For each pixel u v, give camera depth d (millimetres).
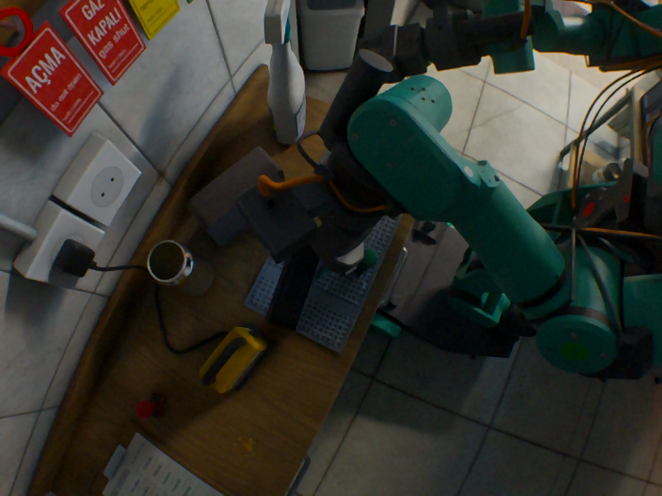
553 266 265
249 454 459
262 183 246
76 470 436
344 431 1271
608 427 1235
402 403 1302
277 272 534
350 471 1223
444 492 1189
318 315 516
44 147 266
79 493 424
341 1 1326
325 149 597
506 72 409
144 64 341
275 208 285
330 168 328
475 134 1653
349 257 411
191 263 429
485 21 361
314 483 1208
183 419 471
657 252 390
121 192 371
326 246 406
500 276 288
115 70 275
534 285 271
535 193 1566
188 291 472
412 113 235
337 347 503
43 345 359
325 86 1721
